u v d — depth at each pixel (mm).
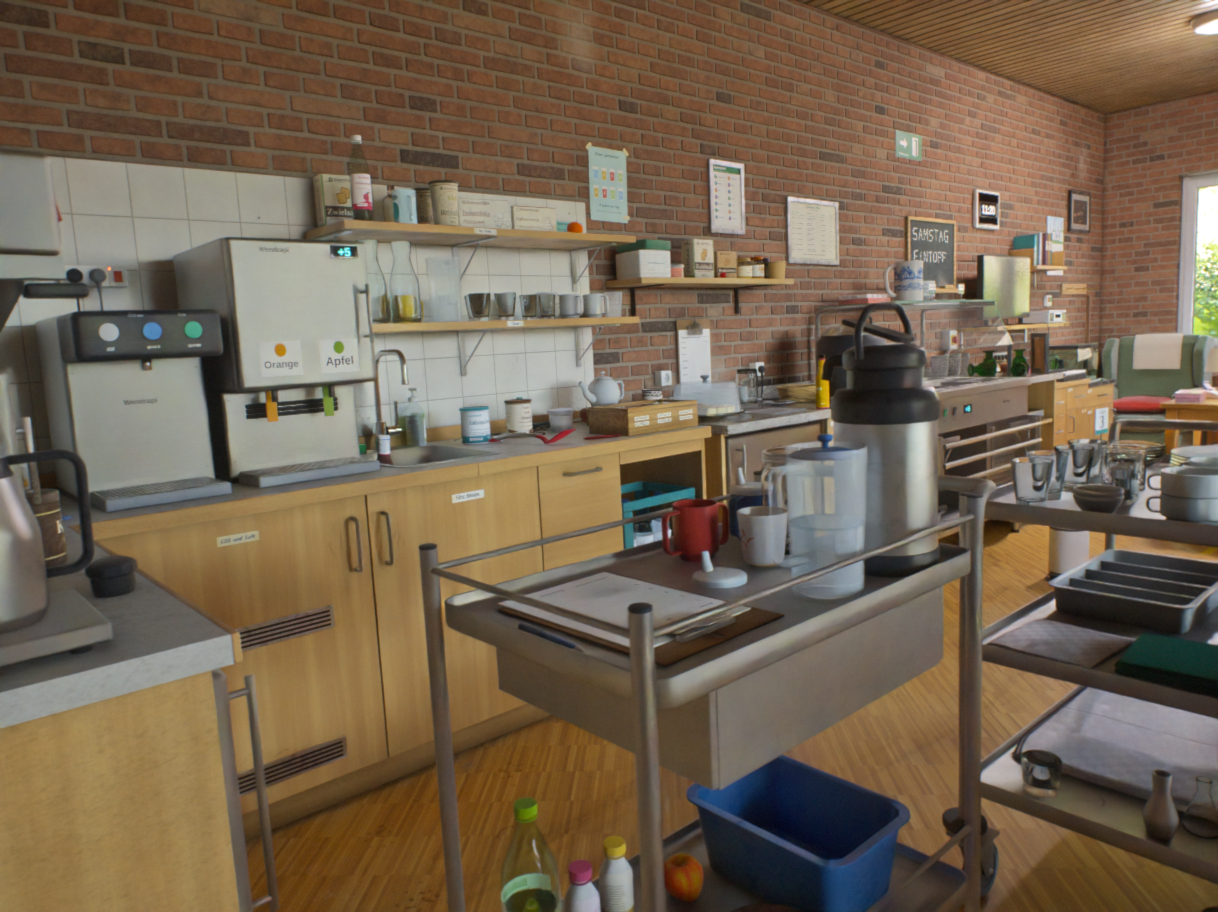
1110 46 5390
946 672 3060
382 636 2375
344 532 2280
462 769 2535
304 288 2262
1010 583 4051
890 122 5028
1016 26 4946
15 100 2255
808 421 3692
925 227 5346
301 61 2738
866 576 1308
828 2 4432
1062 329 6900
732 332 4214
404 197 2751
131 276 2452
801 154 4485
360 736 2350
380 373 2982
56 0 2296
